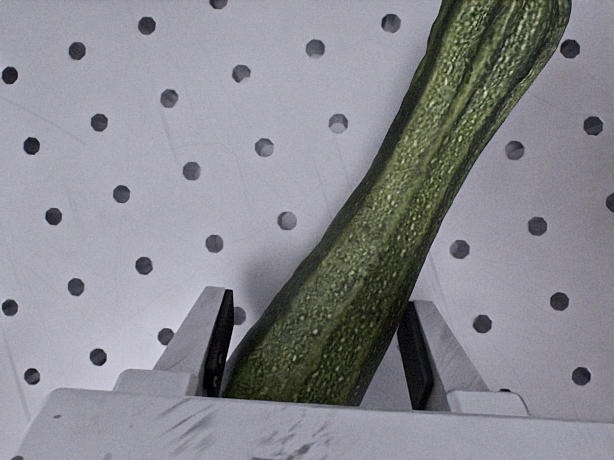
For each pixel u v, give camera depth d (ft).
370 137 0.442
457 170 0.363
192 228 0.457
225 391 0.352
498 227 0.438
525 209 0.435
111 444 0.176
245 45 0.447
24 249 0.470
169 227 0.459
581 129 0.429
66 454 0.171
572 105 0.429
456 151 0.359
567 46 0.442
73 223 0.465
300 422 0.190
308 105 0.445
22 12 0.461
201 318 0.341
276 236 0.452
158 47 0.453
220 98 0.451
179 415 0.189
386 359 0.450
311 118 0.445
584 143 0.430
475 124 0.356
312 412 0.195
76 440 0.176
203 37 0.449
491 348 0.443
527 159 0.434
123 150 0.459
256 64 0.447
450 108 0.351
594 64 0.426
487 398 0.273
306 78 0.444
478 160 0.437
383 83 0.440
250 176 0.452
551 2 0.321
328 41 0.442
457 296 0.443
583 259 0.434
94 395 0.195
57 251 0.468
